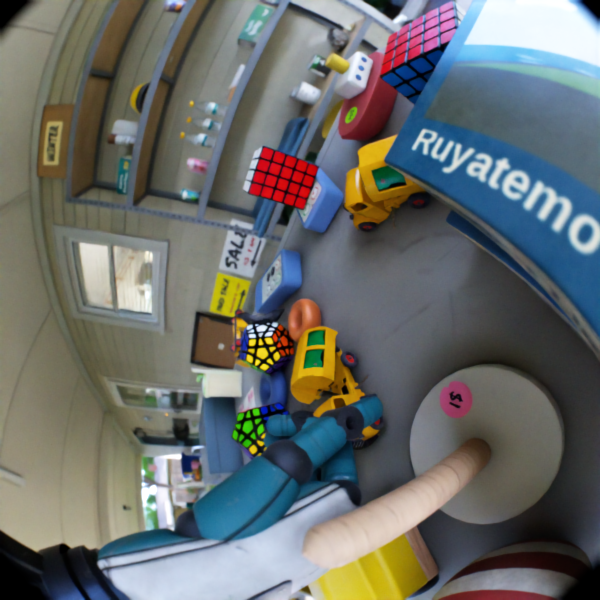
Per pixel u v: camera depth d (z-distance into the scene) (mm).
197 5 500
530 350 84
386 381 174
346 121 215
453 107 51
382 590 54
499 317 104
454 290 134
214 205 1495
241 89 822
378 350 188
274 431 128
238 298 2058
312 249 323
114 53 558
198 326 2181
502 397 83
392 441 153
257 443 210
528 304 89
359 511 51
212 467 448
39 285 1217
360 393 183
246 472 68
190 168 1058
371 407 109
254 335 301
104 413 2822
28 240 969
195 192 1158
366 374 195
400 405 156
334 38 764
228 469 460
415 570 62
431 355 142
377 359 187
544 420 59
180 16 460
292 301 358
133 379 2505
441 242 147
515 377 80
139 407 2929
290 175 267
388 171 138
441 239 147
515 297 96
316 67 873
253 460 76
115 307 1789
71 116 569
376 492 149
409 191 143
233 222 1632
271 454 77
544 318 79
